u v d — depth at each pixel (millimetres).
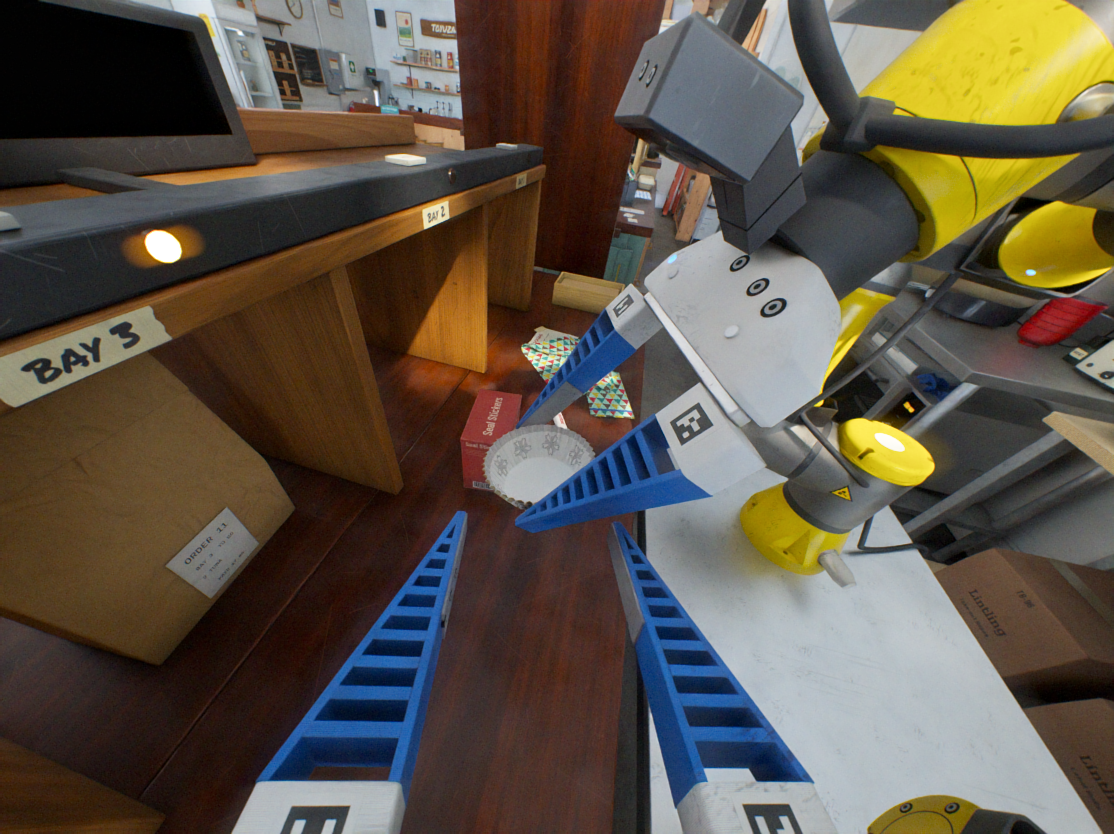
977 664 416
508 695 321
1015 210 277
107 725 278
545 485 232
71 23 256
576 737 304
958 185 103
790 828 87
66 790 223
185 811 251
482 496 478
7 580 218
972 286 305
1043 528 1281
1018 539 1342
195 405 314
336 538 412
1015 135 88
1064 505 1244
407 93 7277
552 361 749
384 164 331
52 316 137
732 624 419
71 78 262
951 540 1560
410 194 330
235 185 214
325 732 93
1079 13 86
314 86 6017
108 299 151
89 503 251
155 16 296
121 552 264
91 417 256
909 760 342
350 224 270
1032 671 882
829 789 320
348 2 6221
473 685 323
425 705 112
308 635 337
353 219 271
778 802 91
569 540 444
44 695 286
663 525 512
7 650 305
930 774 336
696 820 92
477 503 469
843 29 3736
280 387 375
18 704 281
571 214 1021
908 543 530
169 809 251
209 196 191
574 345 806
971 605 1028
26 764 237
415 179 332
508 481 236
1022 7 91
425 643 117
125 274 155
